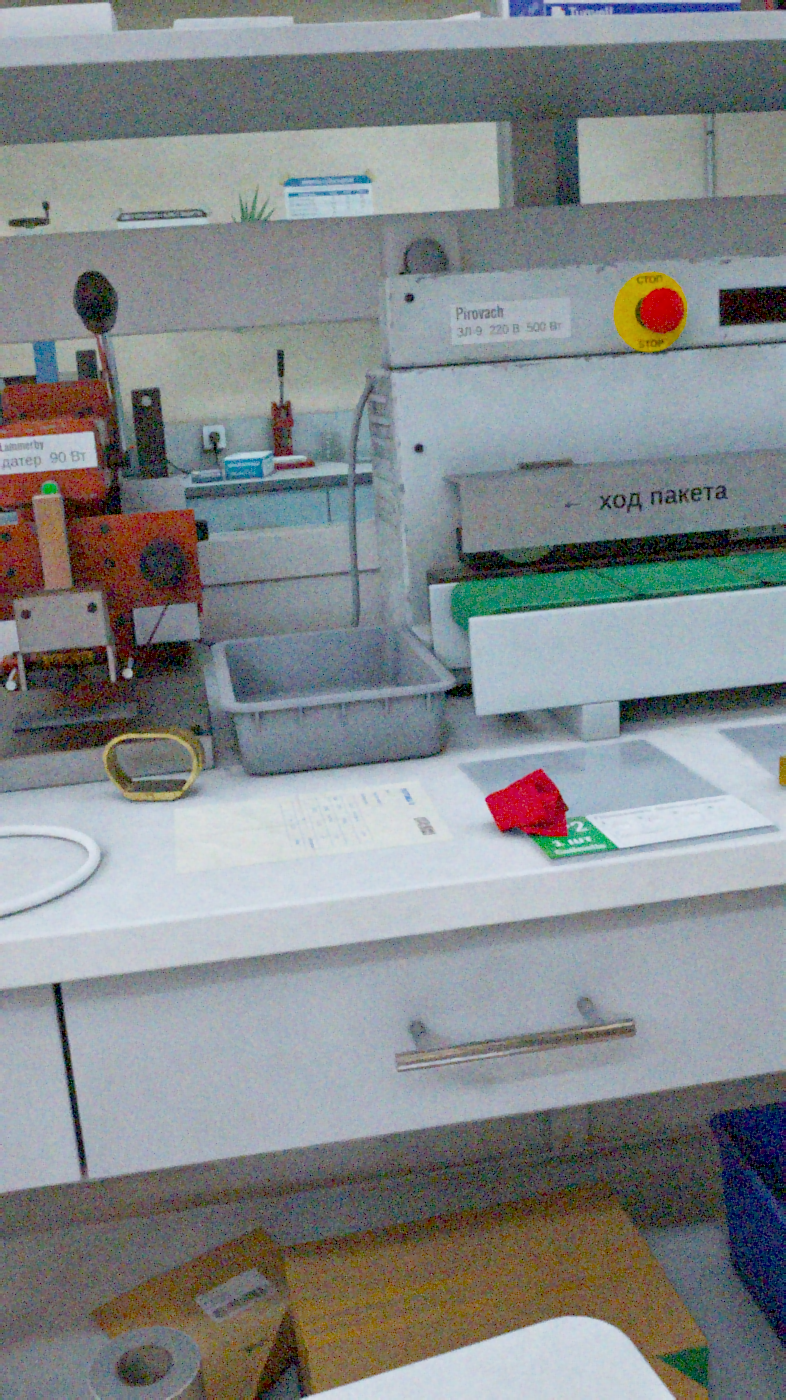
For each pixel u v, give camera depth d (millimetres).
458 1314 1125
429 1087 853
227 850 863
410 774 992
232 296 1321
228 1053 823
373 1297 1153
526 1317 1116
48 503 1056
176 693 1167
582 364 1196
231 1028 820
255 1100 834
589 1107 1710
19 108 1114
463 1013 844
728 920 860
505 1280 1163
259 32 985
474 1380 733
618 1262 1175
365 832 878
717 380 1221
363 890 784
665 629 1030
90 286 899
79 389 1236
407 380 1174
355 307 1344
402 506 1202
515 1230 1229
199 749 968
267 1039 825
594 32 1025
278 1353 1232
